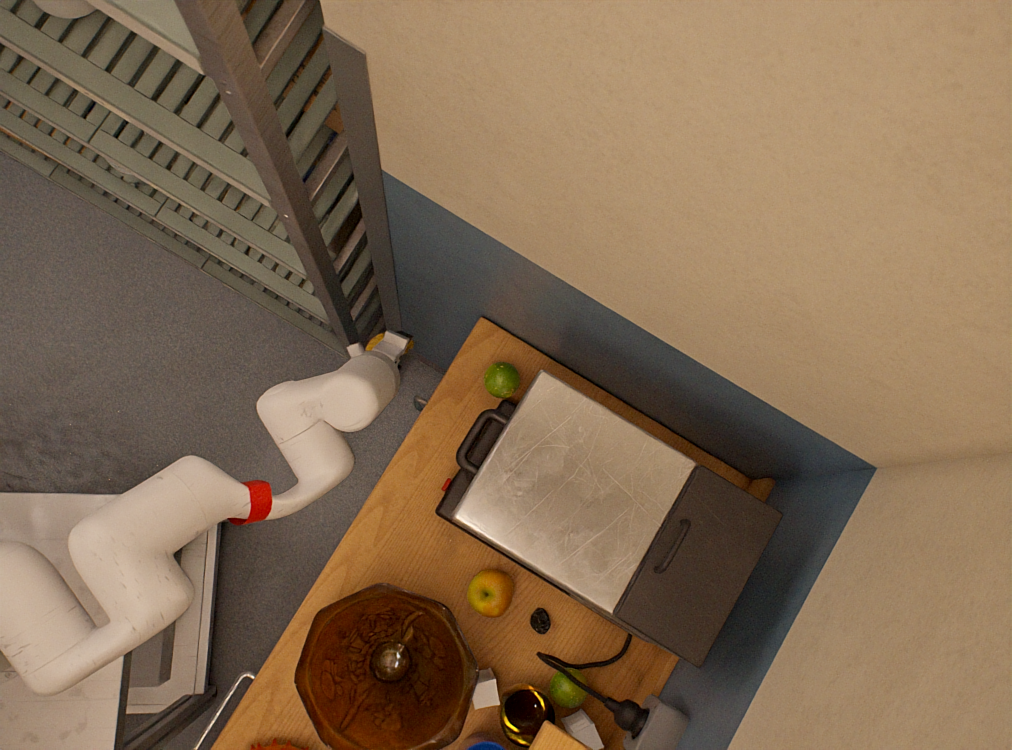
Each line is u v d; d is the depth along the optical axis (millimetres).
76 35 1230
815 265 815
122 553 1129
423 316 1943
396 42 873
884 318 837
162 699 2230
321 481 1284
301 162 1610
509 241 1202
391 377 1349
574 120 816
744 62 621
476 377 1626
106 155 1600
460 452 1268
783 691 1114
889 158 630
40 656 1144
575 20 682
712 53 630
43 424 2432
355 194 1609
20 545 1166
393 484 1596
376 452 2476
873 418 1070
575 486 1194
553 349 1587
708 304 1026
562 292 1273
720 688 1292
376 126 1096
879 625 996
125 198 1956
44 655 1145
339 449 1302
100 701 1620
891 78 563
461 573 1586
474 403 1621
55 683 1149
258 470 2451
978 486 973
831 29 553
